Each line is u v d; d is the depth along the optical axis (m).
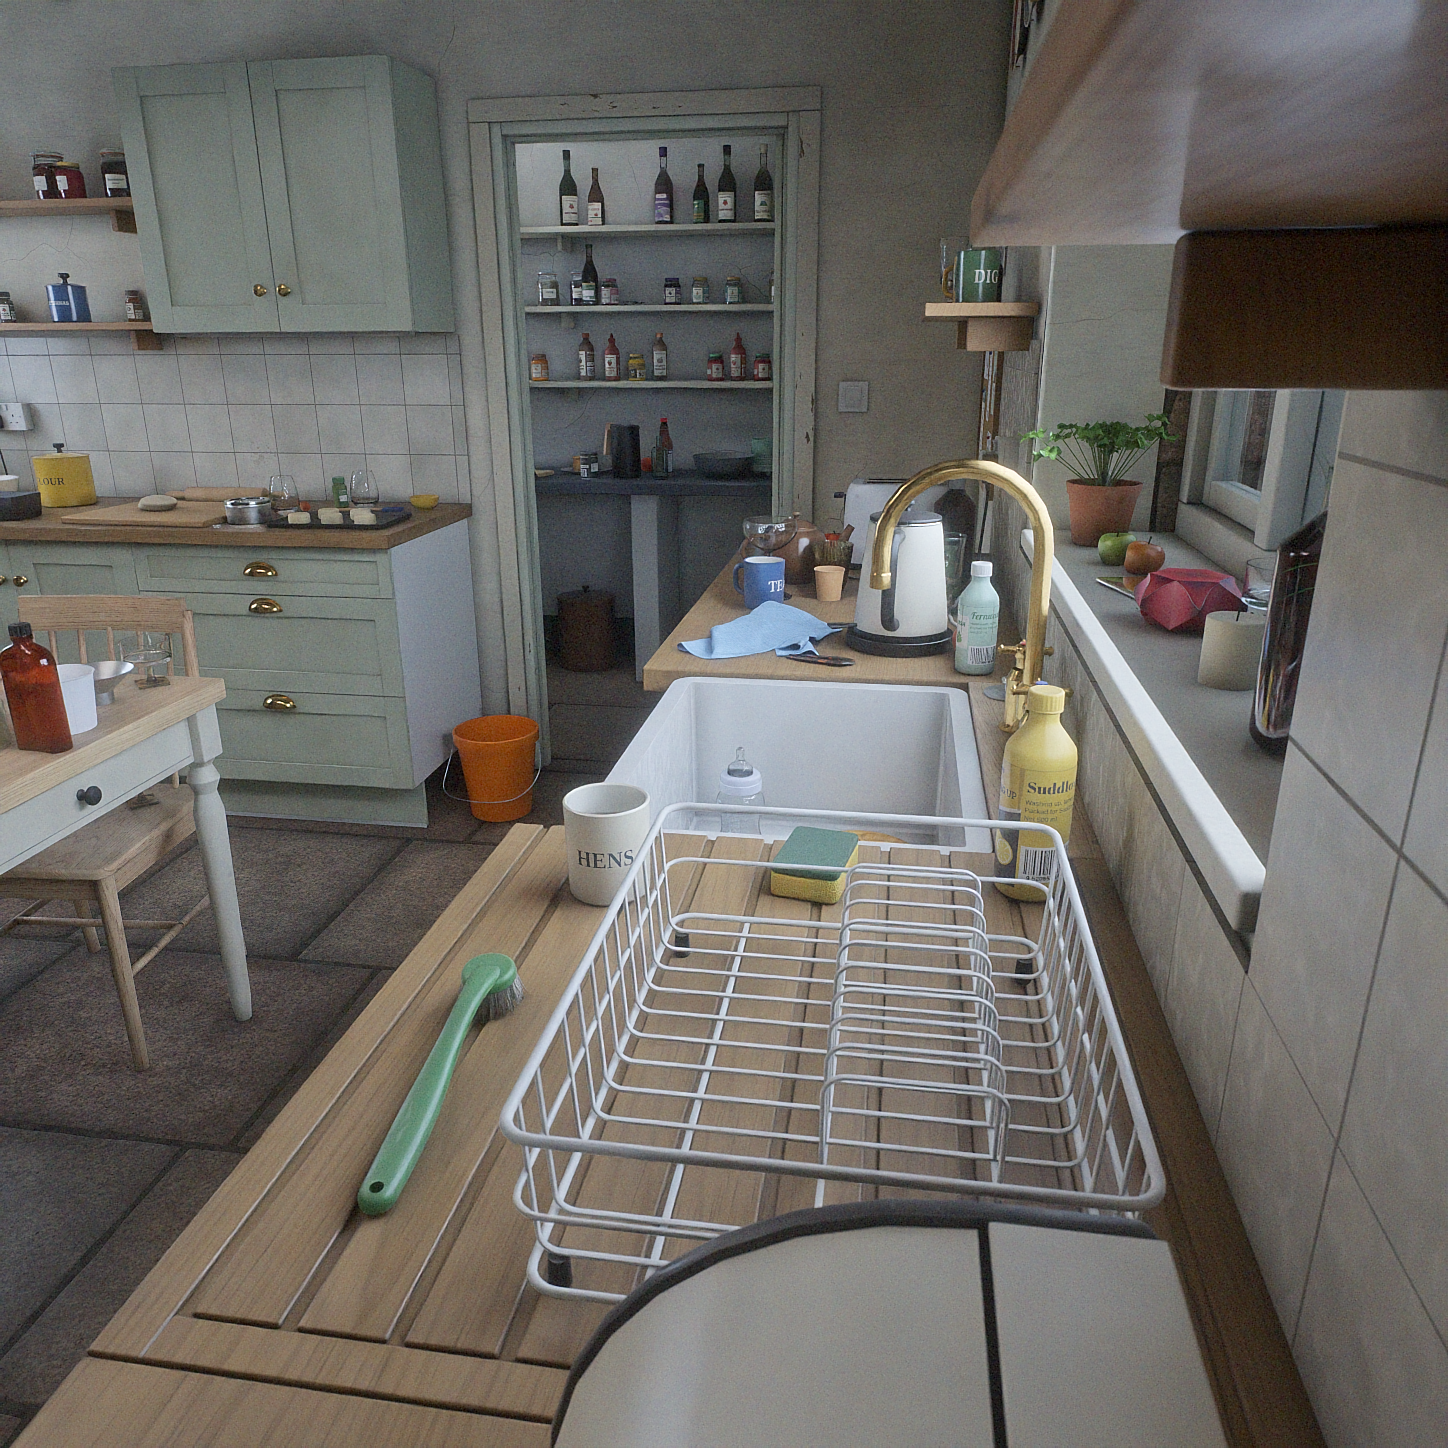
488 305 3.334
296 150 2.997
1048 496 1.957
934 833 1.727
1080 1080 0.773
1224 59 0.170
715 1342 0.392
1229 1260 0.621
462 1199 0.673
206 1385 0.549
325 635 3.157
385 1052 0.807
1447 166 0.276
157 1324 0.584
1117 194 0.327
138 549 3.152
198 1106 2.149
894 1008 0.816
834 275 3.171
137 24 3.245
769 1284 0.405
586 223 4.665
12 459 3.754
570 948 0.944
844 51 2.986
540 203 4.667
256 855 3.200
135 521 3.139
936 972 0.726
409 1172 0.678
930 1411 0.339
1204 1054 0.737
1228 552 1.613
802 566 2.311
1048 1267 0.385
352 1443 0.520
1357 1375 0.488
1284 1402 0.538
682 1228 0.645
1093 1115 0.646
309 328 3.141
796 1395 0.355
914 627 1.799
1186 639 1.244
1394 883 0.475
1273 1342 0.570
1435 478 0.456
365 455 3.554
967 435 3.255
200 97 2.991
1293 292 0.428
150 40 3.254
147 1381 0.552
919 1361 0.356
